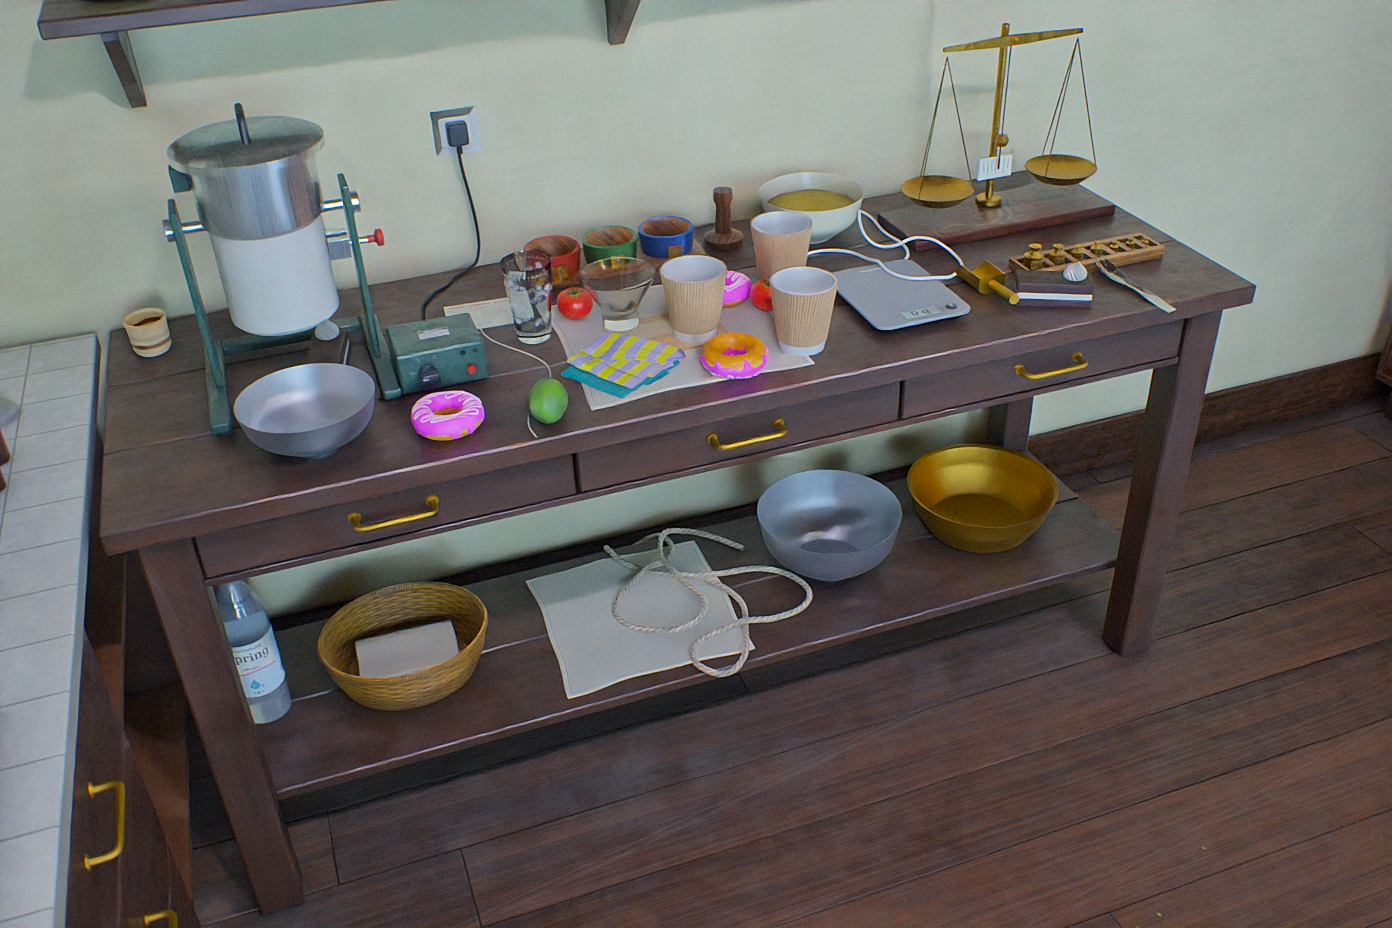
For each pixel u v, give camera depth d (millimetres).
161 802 2199
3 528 1637
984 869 2134
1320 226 2978
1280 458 3133
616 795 2296
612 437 1813
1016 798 2260
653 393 1870
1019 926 2039
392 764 2121
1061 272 2074
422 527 1825
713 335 1997
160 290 2122
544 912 2091
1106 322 2029
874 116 2419
